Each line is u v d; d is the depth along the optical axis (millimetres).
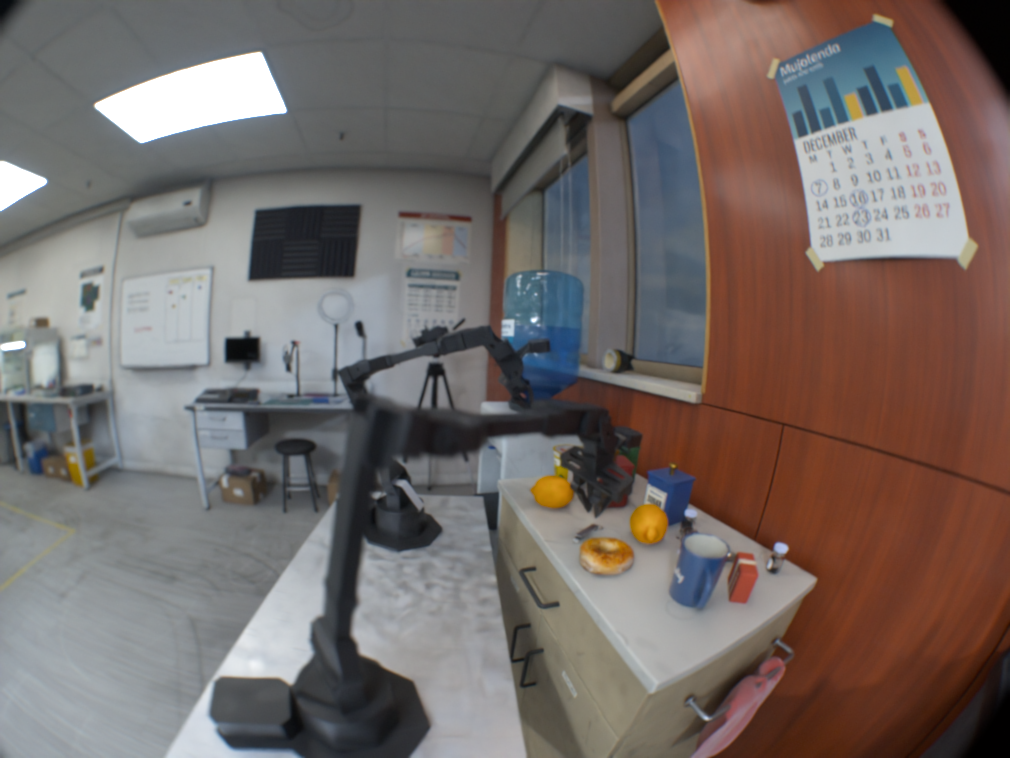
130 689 494
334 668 269
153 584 1067
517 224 2324
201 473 1883
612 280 1380
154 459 2260
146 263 2001
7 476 1127
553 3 773
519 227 2331
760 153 476
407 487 853
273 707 267
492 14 870
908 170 171
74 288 1756
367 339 2601
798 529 452
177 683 638
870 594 261
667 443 877
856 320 350
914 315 234
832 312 398
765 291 550
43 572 675
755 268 567
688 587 392
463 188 2573
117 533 1305
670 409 870
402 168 2433
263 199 2210
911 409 249
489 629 537
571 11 804
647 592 443
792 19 224
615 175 1314
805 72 277
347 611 292
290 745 243
